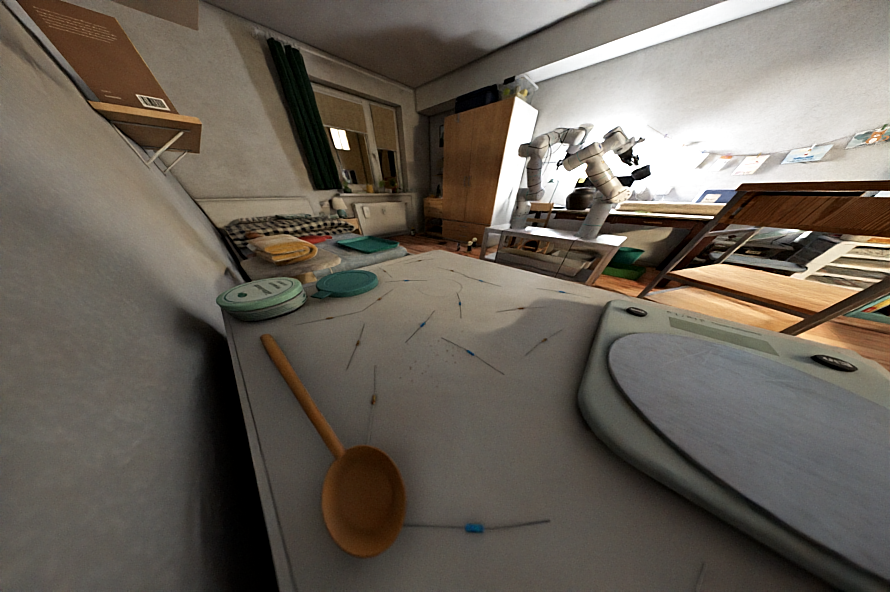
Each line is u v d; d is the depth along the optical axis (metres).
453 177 2.635
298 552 0.072
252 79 1.745
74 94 0.424
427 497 0.085
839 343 1.091
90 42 0.473
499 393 0.129
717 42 1.365
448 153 2.509
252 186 2.071
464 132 2.251
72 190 0.164
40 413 0.062
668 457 0.087
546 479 0.091
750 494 0.074
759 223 0.751
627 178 1.859
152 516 0.069
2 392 0.058
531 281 0.289
